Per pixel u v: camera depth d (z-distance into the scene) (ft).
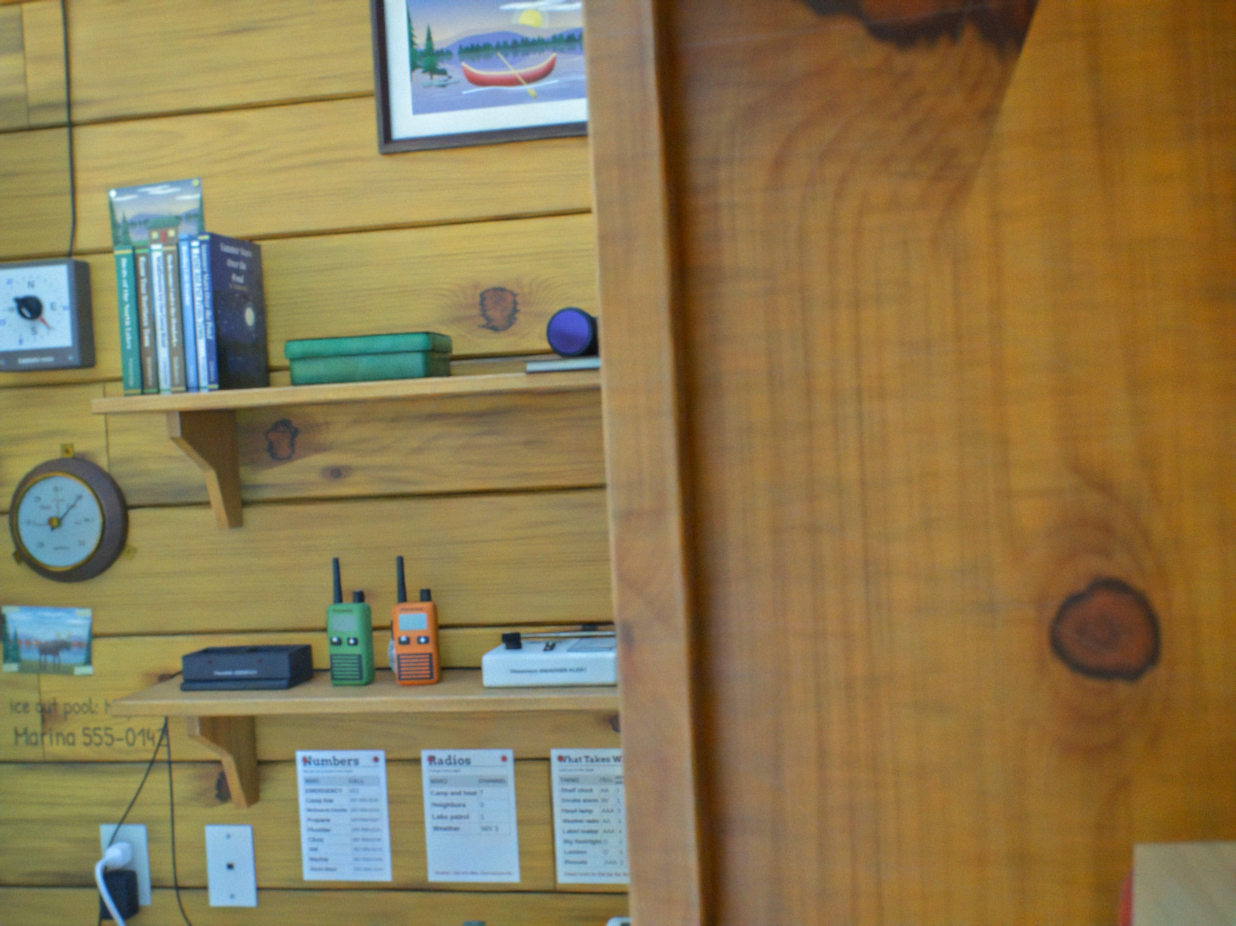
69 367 6.491
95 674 6.679
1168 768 1.118
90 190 6.587
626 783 1.145
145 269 5.957
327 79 6.344
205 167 6.473
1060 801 1.135
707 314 1.174
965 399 1.137
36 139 6.629
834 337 1.155
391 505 6.366
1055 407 1.124
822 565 1.164
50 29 6.594
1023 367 1.127
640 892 1.146
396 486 6.358
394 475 6.357
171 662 6.602
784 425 1.165
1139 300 1.109
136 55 6.516
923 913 1.159
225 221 6.464
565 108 6.120
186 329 5.932
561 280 6.177
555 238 6.175
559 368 5.508
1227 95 1.091
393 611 5.931
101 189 6.576
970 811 1.149
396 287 6.322
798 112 1.153
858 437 1.154
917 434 1.145
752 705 1.179
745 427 1.171
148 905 6.673
